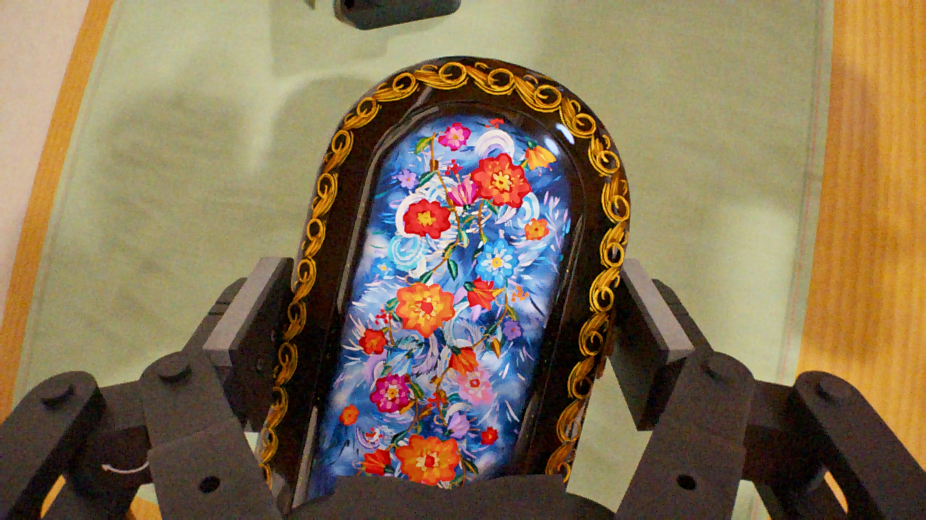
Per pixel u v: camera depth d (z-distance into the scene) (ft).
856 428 0.230
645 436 0.714
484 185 0.336
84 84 0.926
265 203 0.835
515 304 0.337
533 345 0.338
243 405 0.305
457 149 0.336
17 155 0.892
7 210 0.892
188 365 0.260
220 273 0.833
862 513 0.199
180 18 0.904
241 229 0.836
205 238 0.844
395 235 0.336
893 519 0.184
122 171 0.884
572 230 0.339
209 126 0.867
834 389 0.248
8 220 0.898
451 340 0.335
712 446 0.204
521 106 0.341
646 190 0.751
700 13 0.768
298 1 0.870
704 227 0.734
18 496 0.186
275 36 0.868
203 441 0.202
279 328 0.360
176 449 0.197
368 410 0.335
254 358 0.312
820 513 0.255
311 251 0.344
